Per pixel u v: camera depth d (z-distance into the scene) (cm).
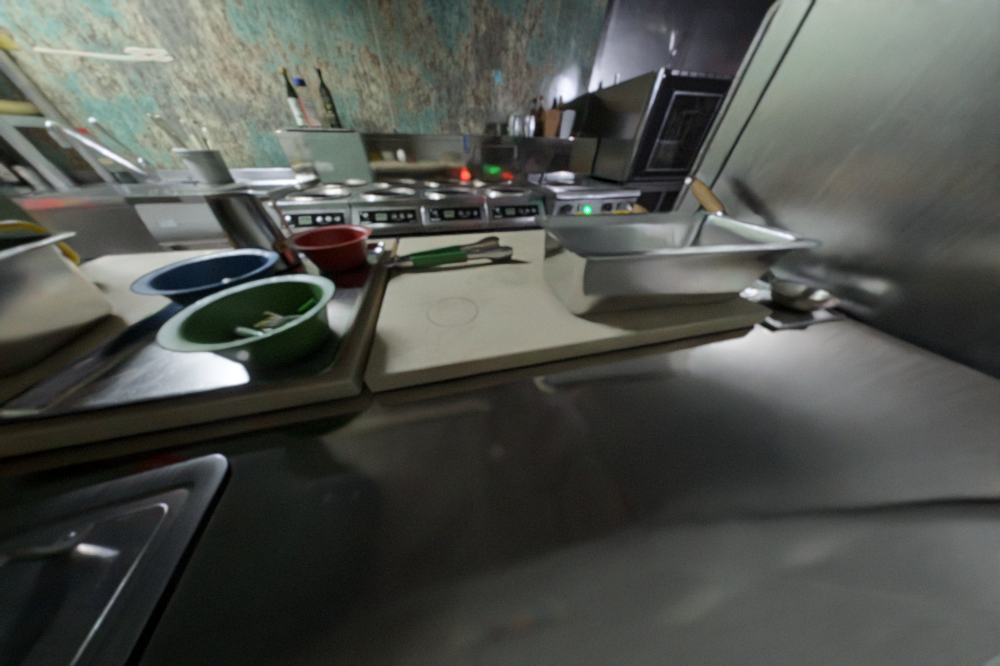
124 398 20.5
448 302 33.8
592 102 179.9
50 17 113.8
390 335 27.8
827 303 37.0
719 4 165.2
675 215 38.0
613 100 160.2
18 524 15.7
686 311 32.6
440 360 24.7
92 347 25.7
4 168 130.9
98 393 20.9
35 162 121.4
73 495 17.0
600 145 177.9
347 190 161.5
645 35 166.6
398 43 143.4
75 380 21.6
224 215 34.1
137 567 14.4
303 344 23.5
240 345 18.4
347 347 26.1
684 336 31.7
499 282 38.9
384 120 163.8
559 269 31.2
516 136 163.9
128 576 14.1
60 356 24.5
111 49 122.9
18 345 22.3
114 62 125.5
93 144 123.3
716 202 47.9
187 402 20.4
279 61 137.6
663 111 139.1
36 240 25.8
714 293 31.6
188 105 140.2
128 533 15.7
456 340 27.2
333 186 158.3
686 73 129.7
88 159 141.0
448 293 35.8
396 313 31.4
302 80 132.2
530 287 37.6
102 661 11.6
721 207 47.4
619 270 25.9
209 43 128.4
